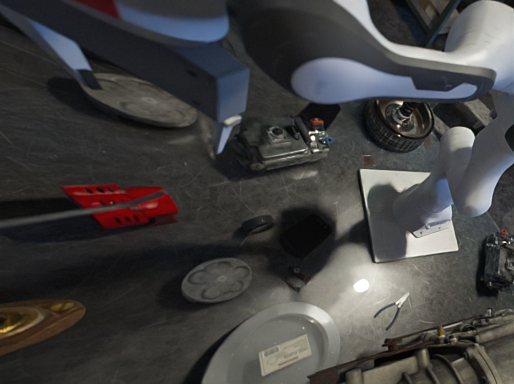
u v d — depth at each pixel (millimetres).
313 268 921
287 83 285
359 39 281
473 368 784
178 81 387
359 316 952
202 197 834
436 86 373
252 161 843
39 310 665
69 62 453
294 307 822
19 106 789
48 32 426
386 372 731
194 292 737
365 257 1020
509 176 2972
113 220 710
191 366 742
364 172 1096
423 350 779
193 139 868
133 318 732
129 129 827
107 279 736
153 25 326
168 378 729
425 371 759
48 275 721
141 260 758
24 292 710
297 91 295
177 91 401
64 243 737
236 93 400
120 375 712
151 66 384
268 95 1008
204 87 379
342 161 1081
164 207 740
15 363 691
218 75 365
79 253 737
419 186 1018
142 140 827
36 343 699
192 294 735
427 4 2597
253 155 832
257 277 837
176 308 755
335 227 996
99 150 797
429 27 2618
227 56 377
